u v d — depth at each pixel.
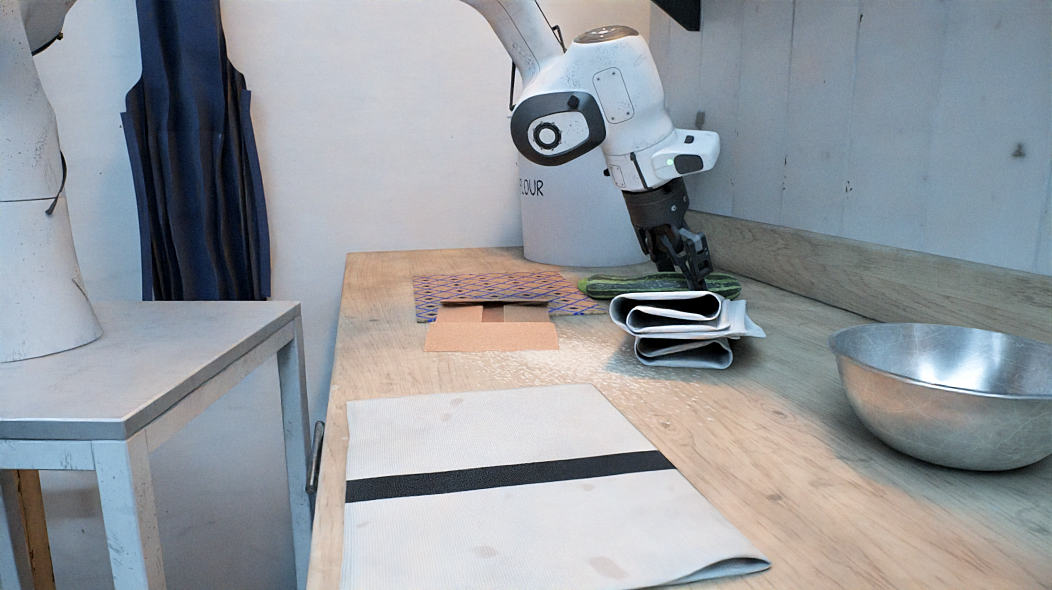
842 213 0.900
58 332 0.617
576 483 0.415
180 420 0.543
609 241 1.185
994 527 0.366
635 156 0.761
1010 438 0.394
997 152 0.669
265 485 1.460
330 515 0.384
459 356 0.680
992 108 0.672
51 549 1.380
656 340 0.718
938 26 0.730
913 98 0.770
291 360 0.818
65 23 1.204
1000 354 0.503
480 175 1.436
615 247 1.191
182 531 1.437
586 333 0.763
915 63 0.764
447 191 1.426
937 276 0.718
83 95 1.233
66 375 0.553
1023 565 0.332
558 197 1.179
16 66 0.565
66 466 0.471
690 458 0.454
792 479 0.424
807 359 0.666
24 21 0.577
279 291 1.386
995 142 0.671
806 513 0.384
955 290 0.697
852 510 0.386
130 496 0.474
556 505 0.390
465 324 0.743
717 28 1.184
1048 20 0.610
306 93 1.323
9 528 0.872
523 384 0.598
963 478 0.422
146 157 1.240
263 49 1.290
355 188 1.381
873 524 0.371
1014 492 0.404
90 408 0.482
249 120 1.266
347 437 0.488
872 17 0.825
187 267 1.303
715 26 1.190
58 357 0.601
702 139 0.772
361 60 1.335
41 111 0.600
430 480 0.419
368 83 1.347
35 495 1.157
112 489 0.473
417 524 0.369
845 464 0.443
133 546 0.482
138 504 0.480
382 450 0.459
